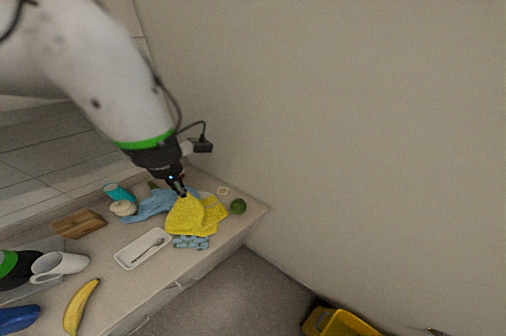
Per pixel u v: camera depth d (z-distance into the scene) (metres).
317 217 0.485
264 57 0.265
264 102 0.323
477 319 0.382
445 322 0.464
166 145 0.237
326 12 0.190
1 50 0.160
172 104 0.535
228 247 0.808
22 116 0.257
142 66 0.157
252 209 0.615
